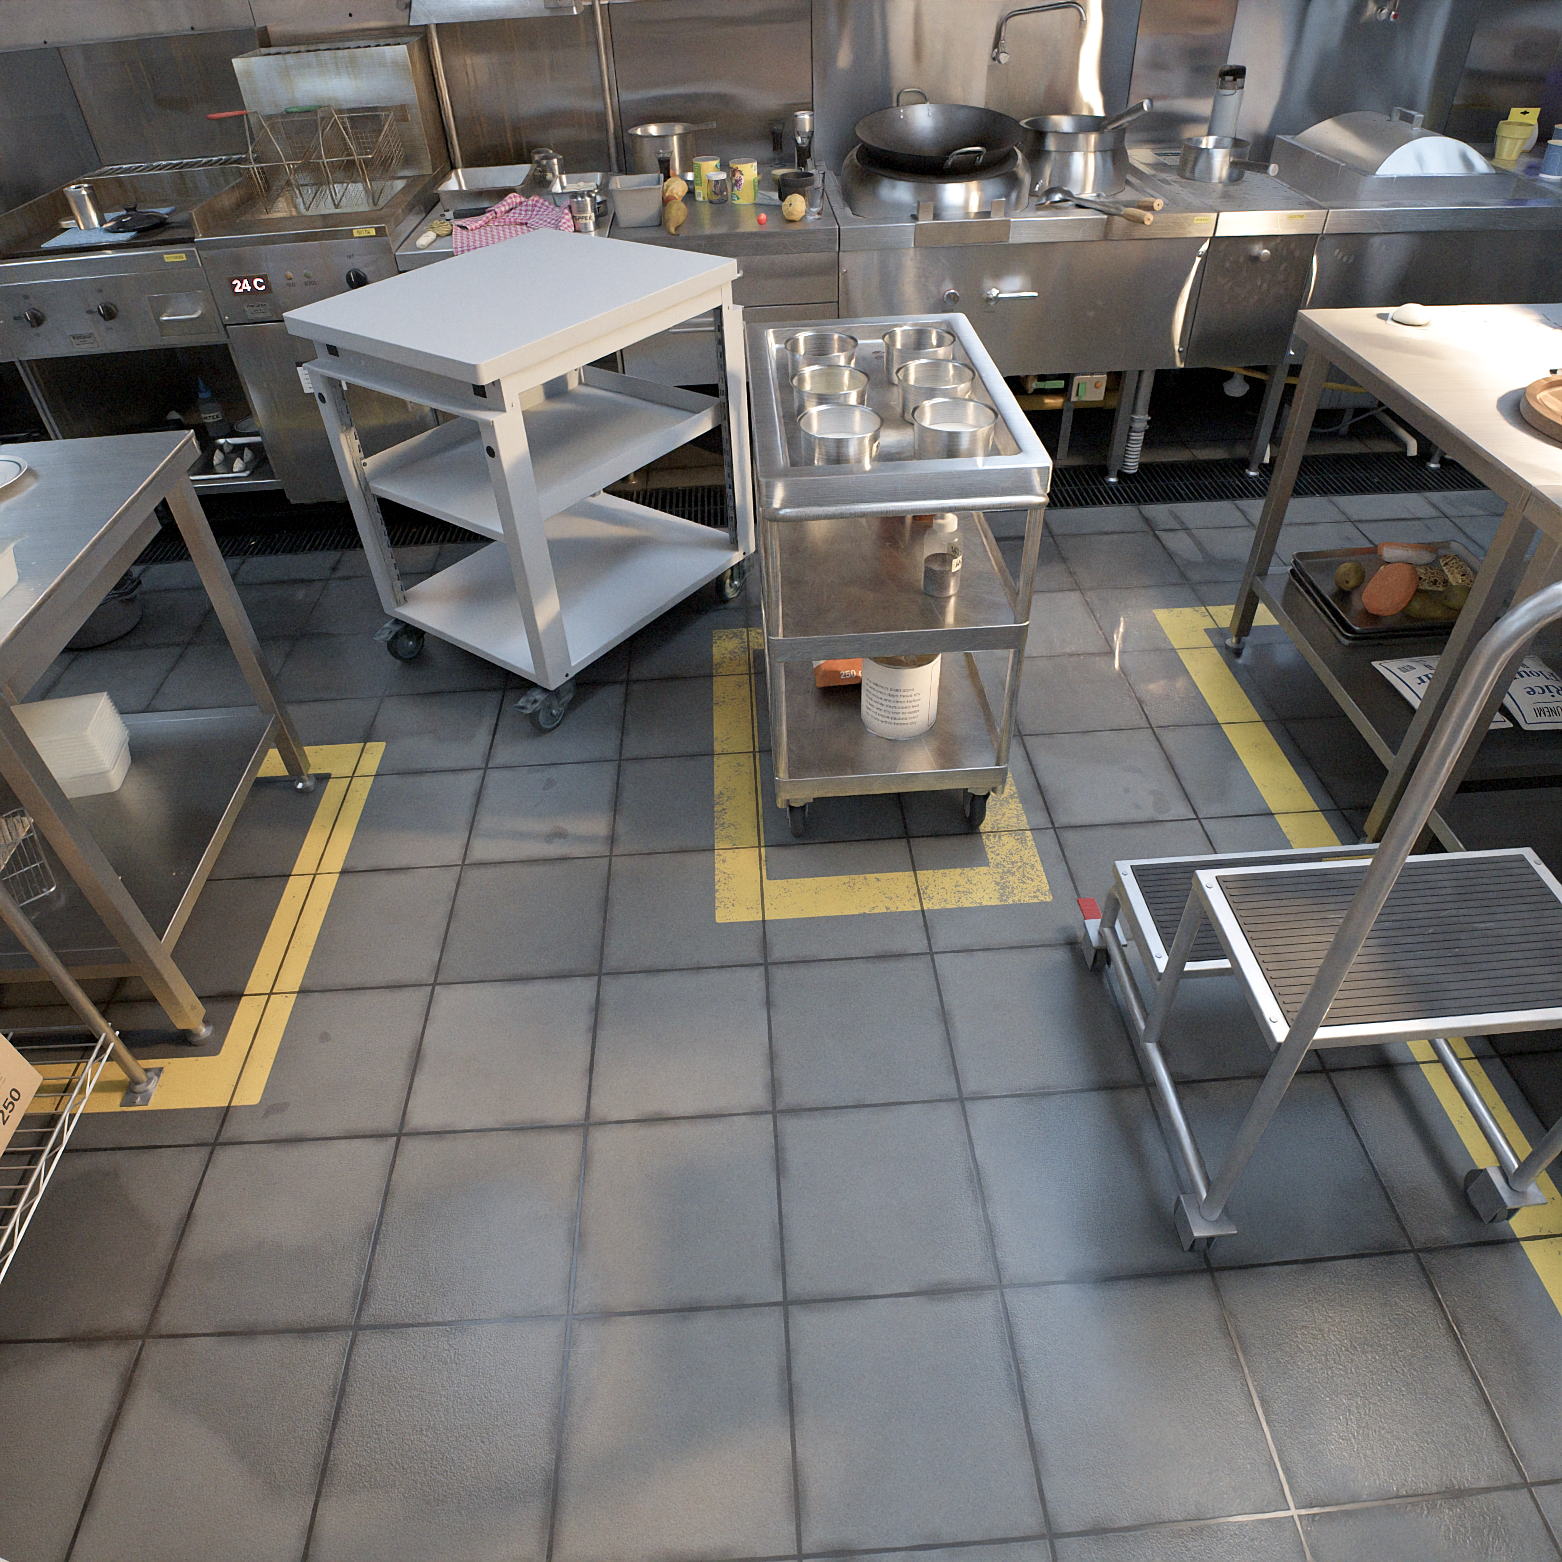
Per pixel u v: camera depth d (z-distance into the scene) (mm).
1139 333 2896
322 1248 1510
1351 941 999
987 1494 1250
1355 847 1669
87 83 3025
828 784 1967
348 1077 1731
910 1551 1208
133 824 1895
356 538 3169
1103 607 2728
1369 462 3340
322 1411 1343
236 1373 1380
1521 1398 1297
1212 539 2980
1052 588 2807
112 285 2643
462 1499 1263
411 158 3010
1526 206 2691
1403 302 2868
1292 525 3029
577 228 2711
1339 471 3311
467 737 2409
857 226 2661
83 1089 1725
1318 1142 1580
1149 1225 1495
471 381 1860
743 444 2546
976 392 1855
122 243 2688
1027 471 1570
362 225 2595
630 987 1854
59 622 1599
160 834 1872
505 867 2089
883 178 2820
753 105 3181
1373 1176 1535
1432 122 3288
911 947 1900
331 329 2030
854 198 2902
